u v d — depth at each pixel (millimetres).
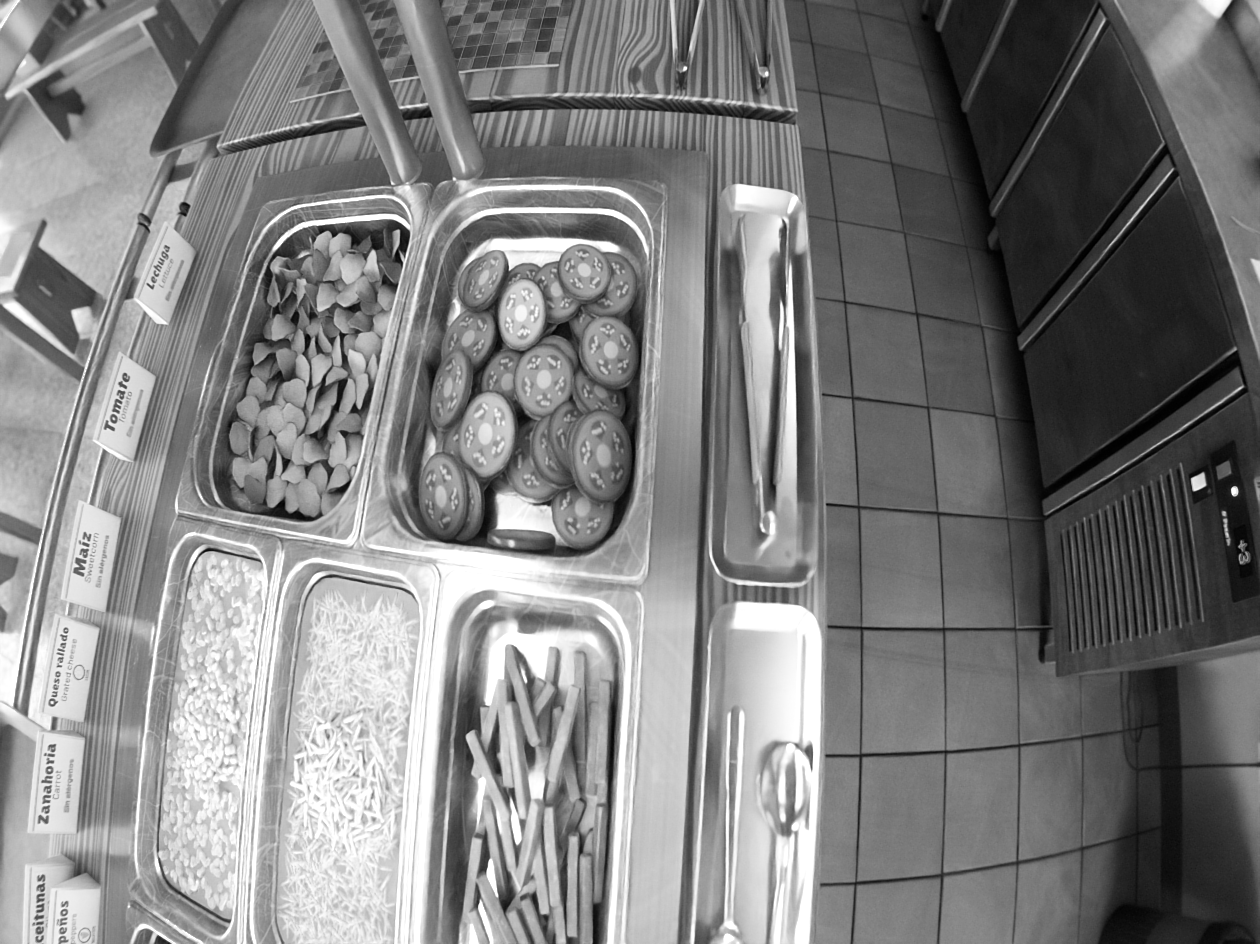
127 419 466
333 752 400
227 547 452
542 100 586
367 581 448
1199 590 651
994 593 1275
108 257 1786
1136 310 836
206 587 444
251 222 548
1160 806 1060
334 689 419
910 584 1296
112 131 2086
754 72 579
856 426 1417
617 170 532
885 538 1332
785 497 437
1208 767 916
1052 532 1129
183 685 419
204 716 403
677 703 394
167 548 434
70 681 382
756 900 354
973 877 1082
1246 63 751
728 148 544
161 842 377
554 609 435
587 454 463
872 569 1312
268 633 411
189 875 368
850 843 1135
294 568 424
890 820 1142
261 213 542
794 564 422
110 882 344
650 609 414
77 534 400
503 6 631
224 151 622
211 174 592
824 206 1623
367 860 381
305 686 420
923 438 1402
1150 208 783
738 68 581
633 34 604
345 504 438
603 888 400
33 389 1620
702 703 399
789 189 527
